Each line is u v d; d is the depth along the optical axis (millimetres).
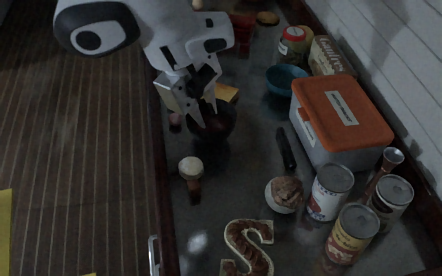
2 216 922
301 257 734
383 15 883
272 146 935
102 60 2678
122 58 2702
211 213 796
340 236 675
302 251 743
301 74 1072
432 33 722
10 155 2038
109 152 2088
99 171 1994
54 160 2030
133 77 2554
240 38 1252
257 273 691
